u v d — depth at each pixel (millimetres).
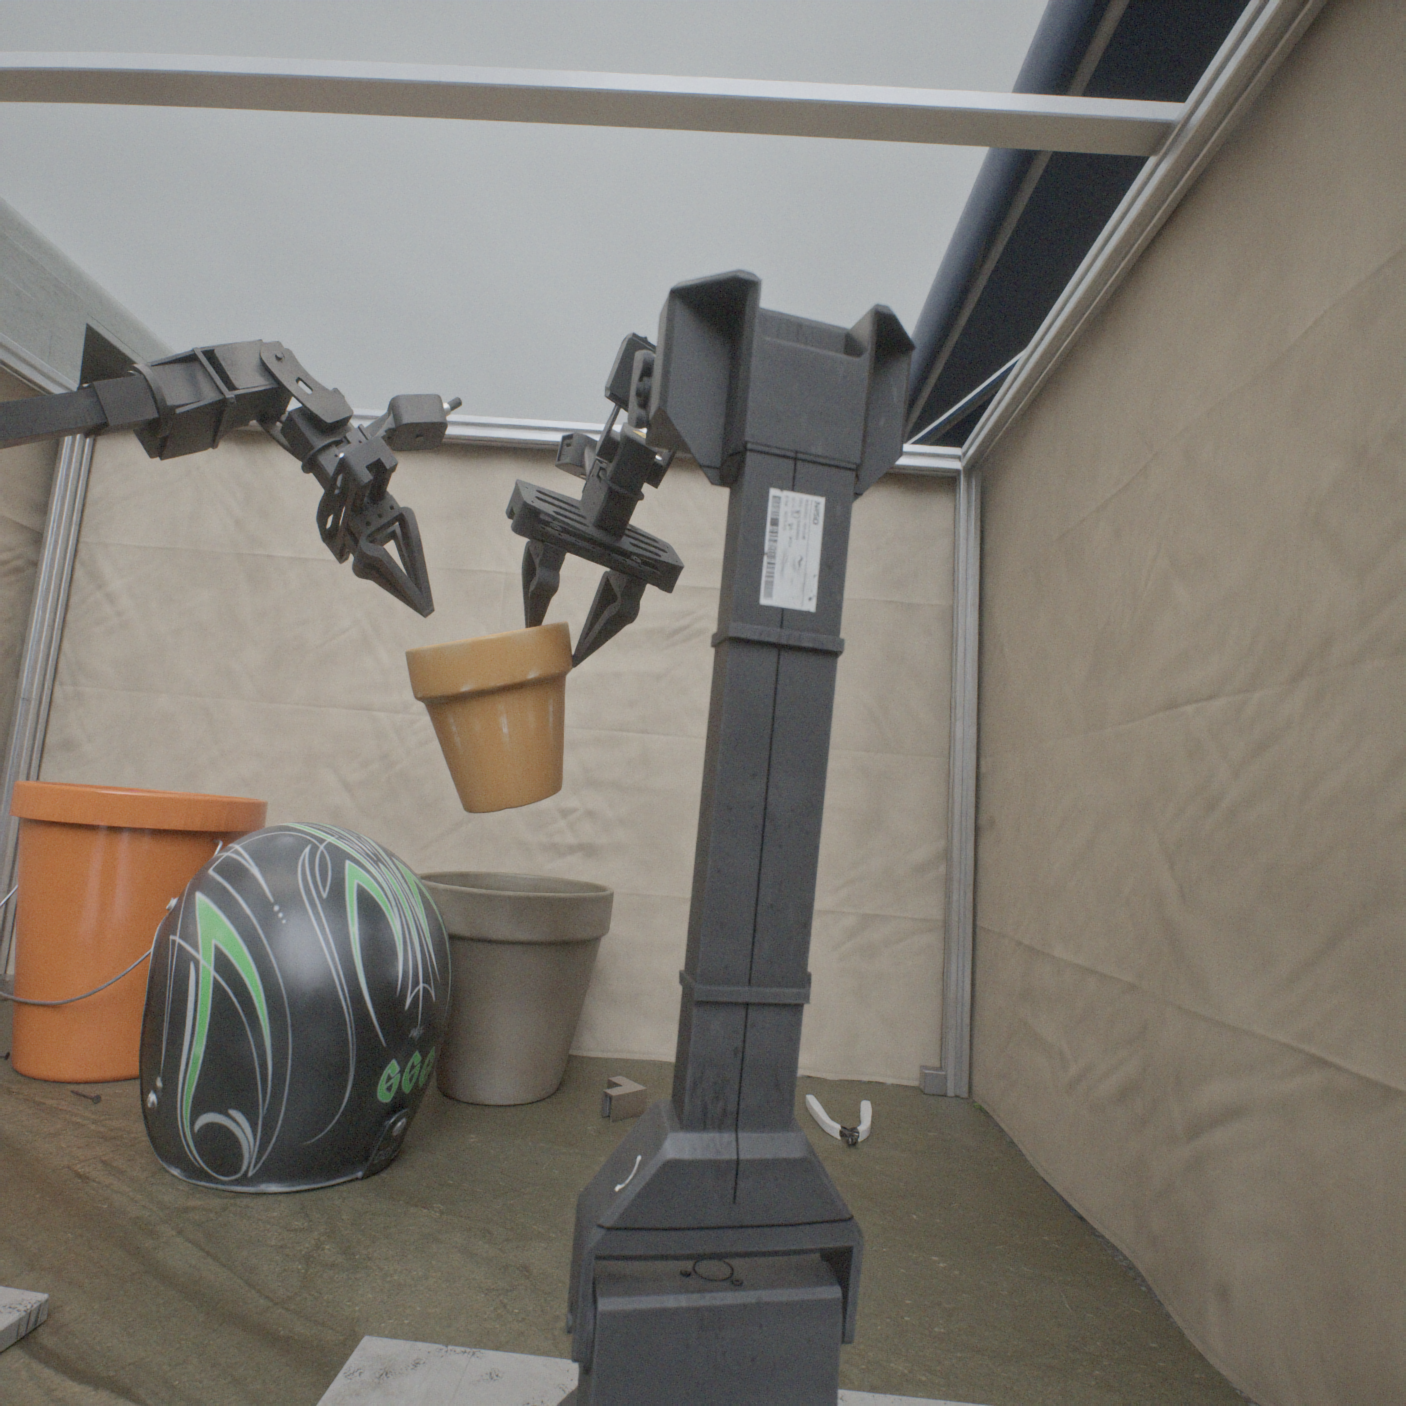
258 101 688
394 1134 705
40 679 1192
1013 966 962
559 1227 650
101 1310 498
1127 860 715
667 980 1142
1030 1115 873
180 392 601
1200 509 620
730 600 274
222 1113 646
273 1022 644
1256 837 540
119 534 1248
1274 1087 509
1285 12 507
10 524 1167
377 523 664
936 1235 687
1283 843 517
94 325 2613
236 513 1252
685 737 1183
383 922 708
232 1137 648
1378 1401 402
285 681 1213
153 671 1217
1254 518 563
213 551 1244
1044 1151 829
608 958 1137
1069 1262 659
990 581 1140
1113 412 788
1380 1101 422
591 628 707
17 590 1188
